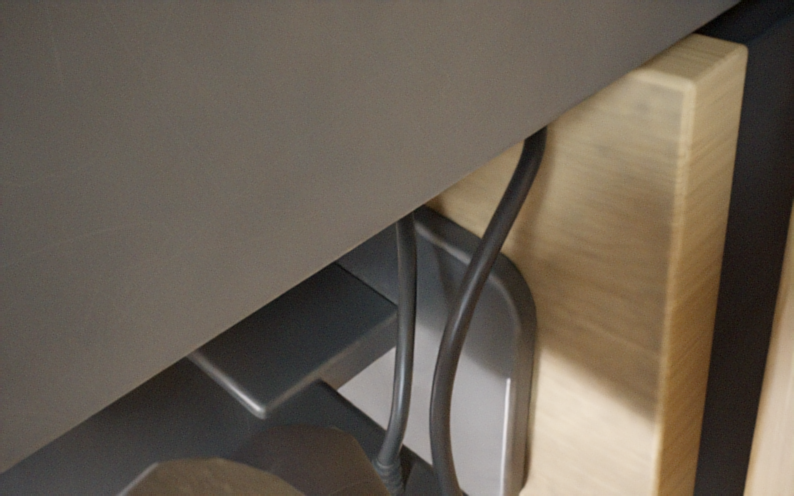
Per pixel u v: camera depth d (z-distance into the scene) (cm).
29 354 10.9
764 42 25.8
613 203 24.0
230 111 11.8
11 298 10.5
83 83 10.2
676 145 21.9
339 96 13.1
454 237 27.8
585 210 24.8
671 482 28.7
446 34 14.3
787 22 26.5
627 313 25.4
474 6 14.5
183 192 11.7
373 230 14.6
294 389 28.0
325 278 31.4
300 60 12.4
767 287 34.1
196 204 11.9
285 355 28.8
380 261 30.3
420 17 13.7
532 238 26.6
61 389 11.4
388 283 30.6
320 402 28.1
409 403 24.2
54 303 10.9
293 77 12.4
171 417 27.4
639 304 25.0
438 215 28.6
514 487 31.7
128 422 27.2
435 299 29.2
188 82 11.2
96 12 10.1
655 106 21.8
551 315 27.6
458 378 30.3
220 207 12.2
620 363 26.5
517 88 16.1
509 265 27.4
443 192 28.4
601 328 26.4
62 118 10.2
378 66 13.5
